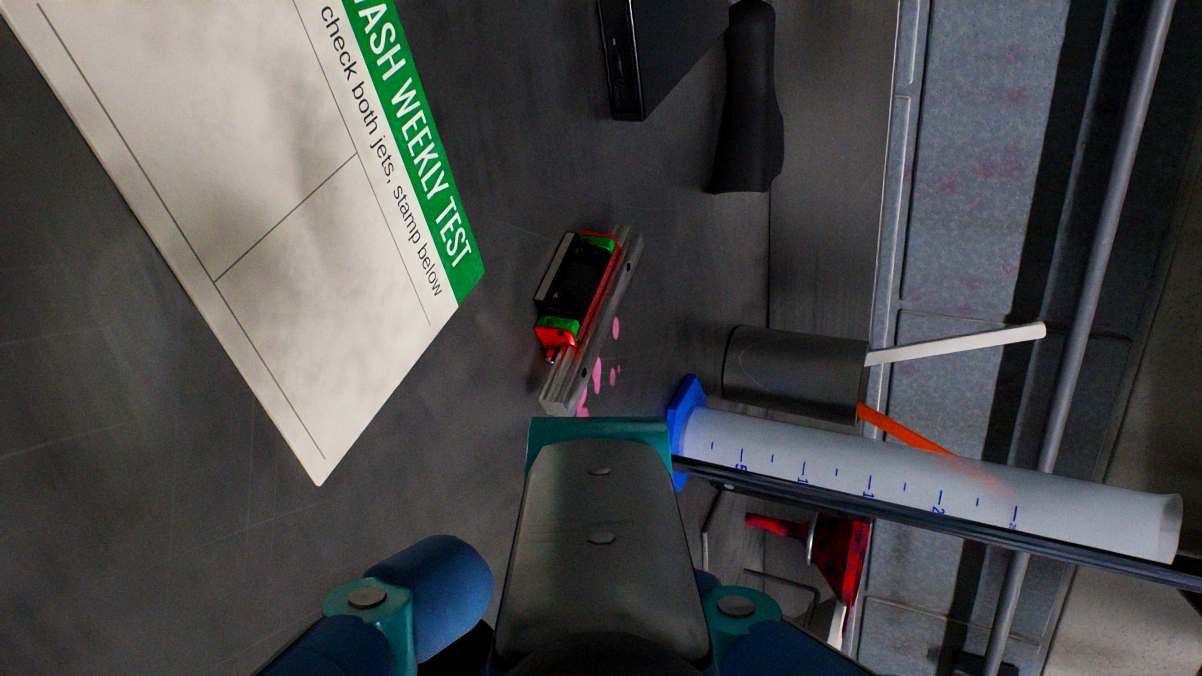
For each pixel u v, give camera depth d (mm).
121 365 177
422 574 124
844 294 737
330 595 119
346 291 237
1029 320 702
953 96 632
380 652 110
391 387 263
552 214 352
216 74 186
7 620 162
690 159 508
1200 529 729
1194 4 536
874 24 608
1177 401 678
